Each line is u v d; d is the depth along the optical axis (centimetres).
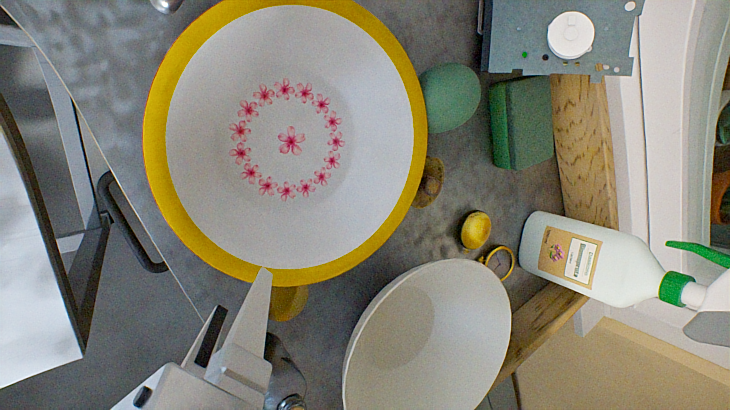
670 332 58.4
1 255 37.1
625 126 50.0
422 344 45.2
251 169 31.8
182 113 25.9
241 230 30.1
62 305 40.2
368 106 34.2
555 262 45.9
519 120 41.6
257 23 26.8
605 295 40.7
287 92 32.0
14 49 82.7
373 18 29.7
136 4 26.2
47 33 24.3
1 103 37.6
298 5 27.2
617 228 48.7
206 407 11.1
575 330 67.2
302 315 37.5
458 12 39.1
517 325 50.6
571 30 34.6
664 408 63.8
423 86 34.2
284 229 32.8
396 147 34.5
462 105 34.2
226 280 33.3
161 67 23.7
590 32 34.0
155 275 105.7
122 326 103.7
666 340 59.6
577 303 50.3
